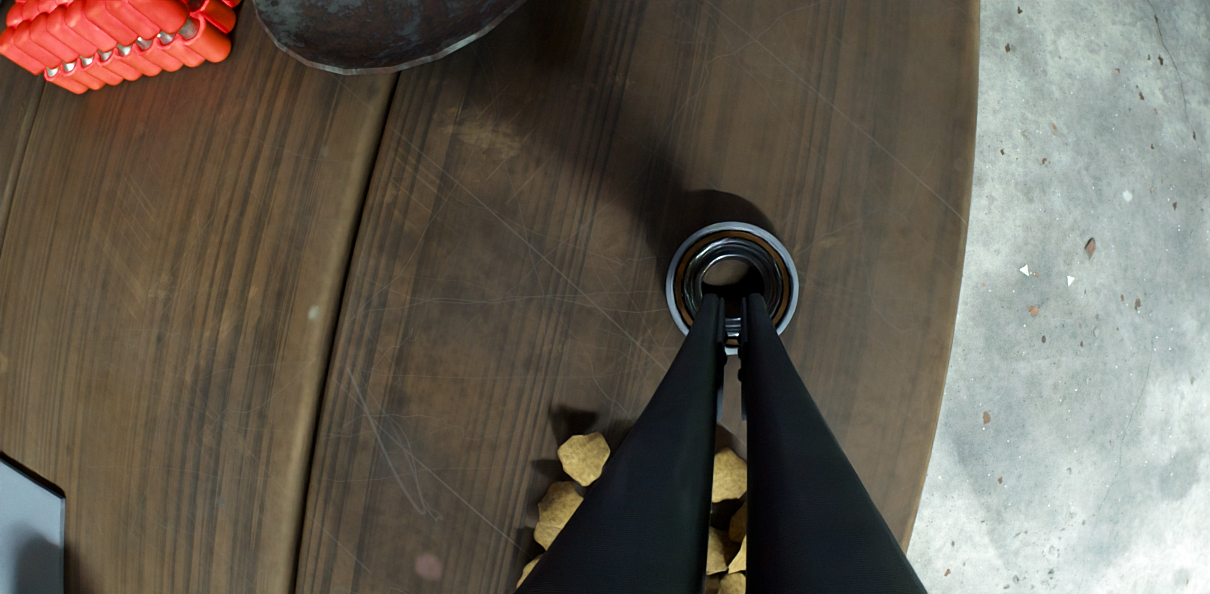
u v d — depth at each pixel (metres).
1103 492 0.937
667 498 0.085
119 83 0.216
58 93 0.221
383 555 0.185
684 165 0.187
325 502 0.189
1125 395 0.949
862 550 0.071
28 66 0.186
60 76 0.200
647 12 0.193
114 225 0.209
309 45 0.190
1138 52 1.001
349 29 0.199
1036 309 0.986
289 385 0.194
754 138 0.185
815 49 0.186
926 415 0.172
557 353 0.185
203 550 0.192
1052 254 0.993
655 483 0.088
